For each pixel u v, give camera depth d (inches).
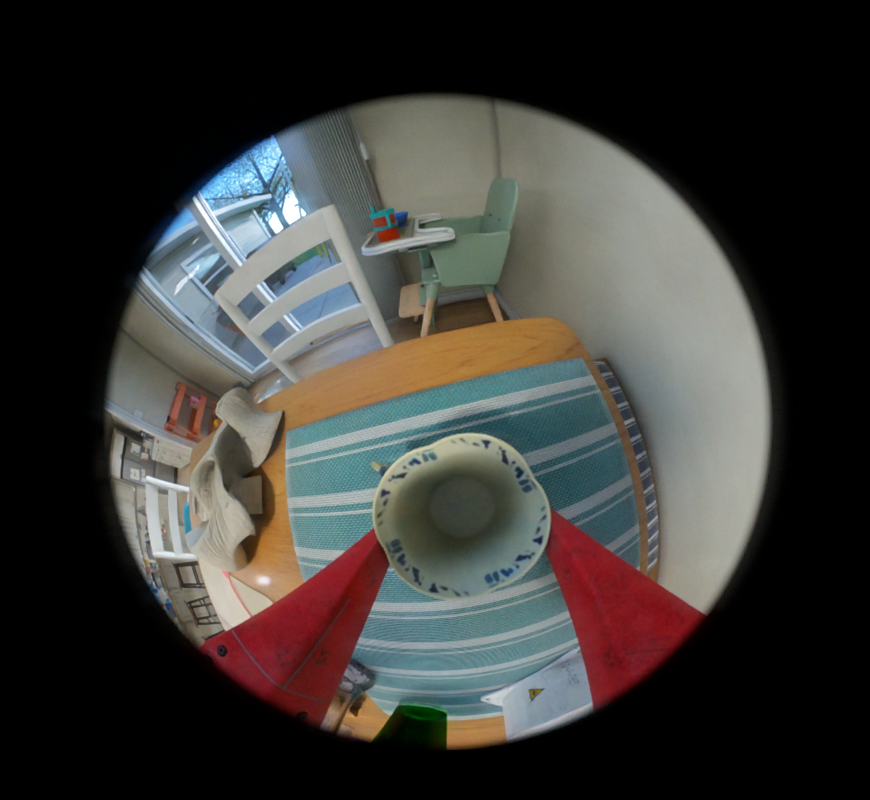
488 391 6.06
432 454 3.36
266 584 4.37
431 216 18.59
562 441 5.21
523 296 34.66
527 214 17.76
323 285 11.99
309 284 11.37
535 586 3.82
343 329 51.14
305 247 8.42
